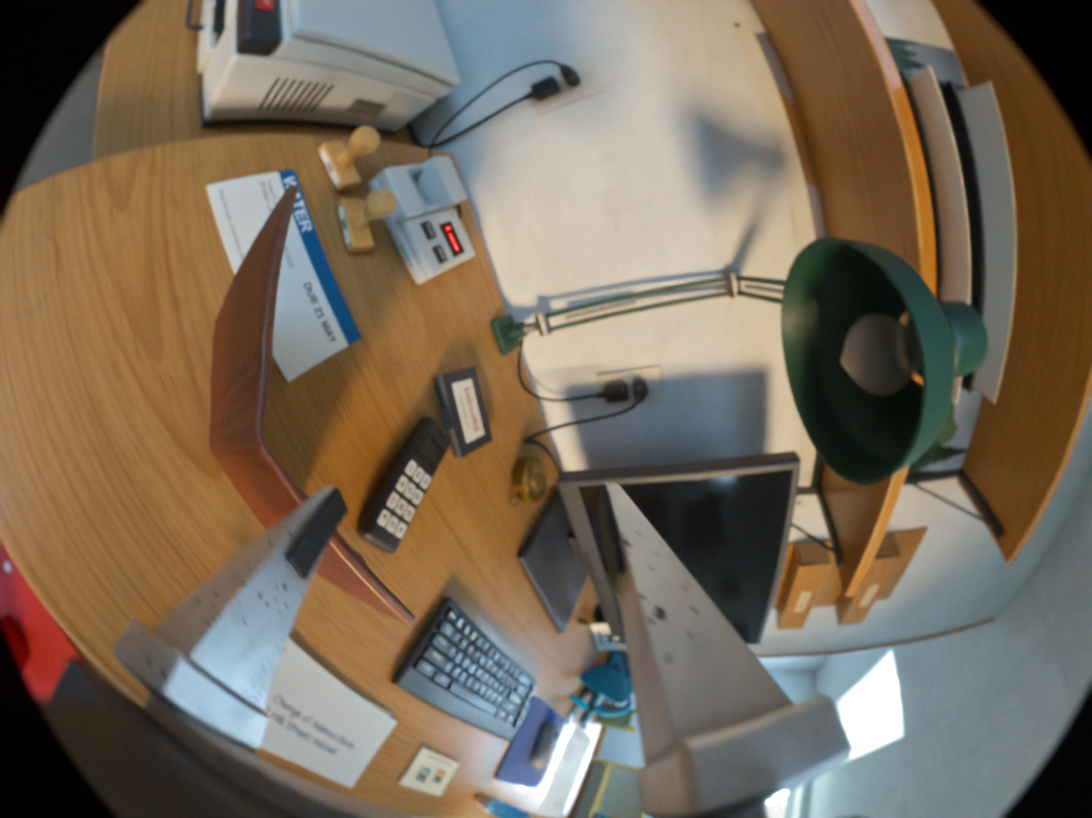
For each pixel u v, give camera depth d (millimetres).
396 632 300
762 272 398
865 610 532
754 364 470
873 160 160
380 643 278
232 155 145
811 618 704
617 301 468
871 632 650
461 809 286
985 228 97
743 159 324
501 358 536
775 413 494
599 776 2166
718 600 503
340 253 275
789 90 237
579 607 730
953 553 428
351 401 293
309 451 248
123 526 92
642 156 372
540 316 502
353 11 135
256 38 80
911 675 814
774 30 174
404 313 359
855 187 211
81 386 68
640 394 523
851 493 364
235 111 148
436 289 407
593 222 450
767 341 444
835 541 406
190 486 148
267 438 212
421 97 317
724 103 288
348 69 195
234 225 168
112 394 92
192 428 153
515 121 393
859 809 573
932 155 98
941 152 87
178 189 111
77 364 63
